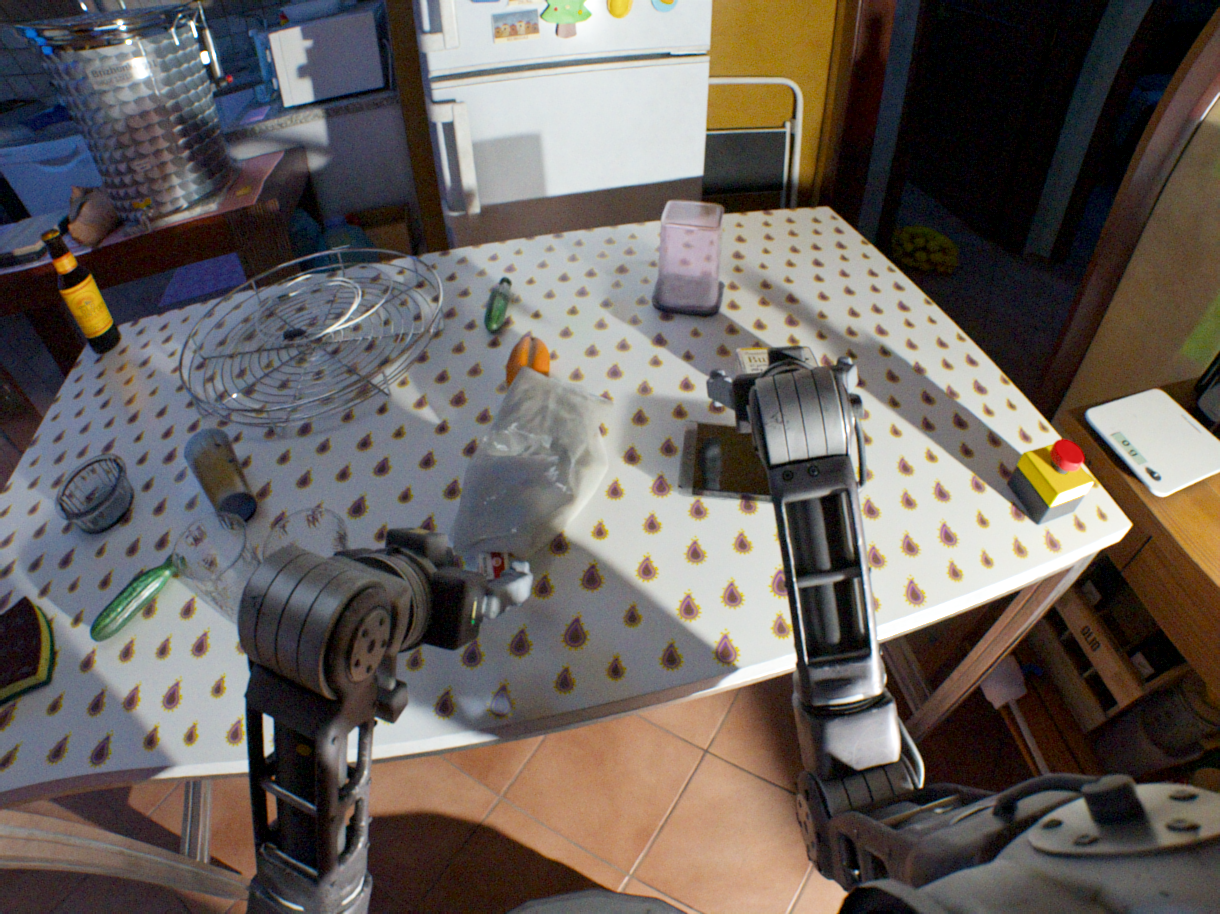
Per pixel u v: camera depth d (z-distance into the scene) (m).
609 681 0.536
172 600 0.582
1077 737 0.965
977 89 2.627
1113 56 2.084
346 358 0.869
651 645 0.560
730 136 1.924
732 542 0.638
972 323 2.339
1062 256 2.734
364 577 0.308
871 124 1.891
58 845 0.609
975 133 2.743
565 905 0.824
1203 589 0.589
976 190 2.857
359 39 1.649
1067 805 0.172
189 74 1.269
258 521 0.661
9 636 0.509
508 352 0.867
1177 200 0.873
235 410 0.717
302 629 0.279
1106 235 1.030
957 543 0.626
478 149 1.205
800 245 1.080
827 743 0.414
